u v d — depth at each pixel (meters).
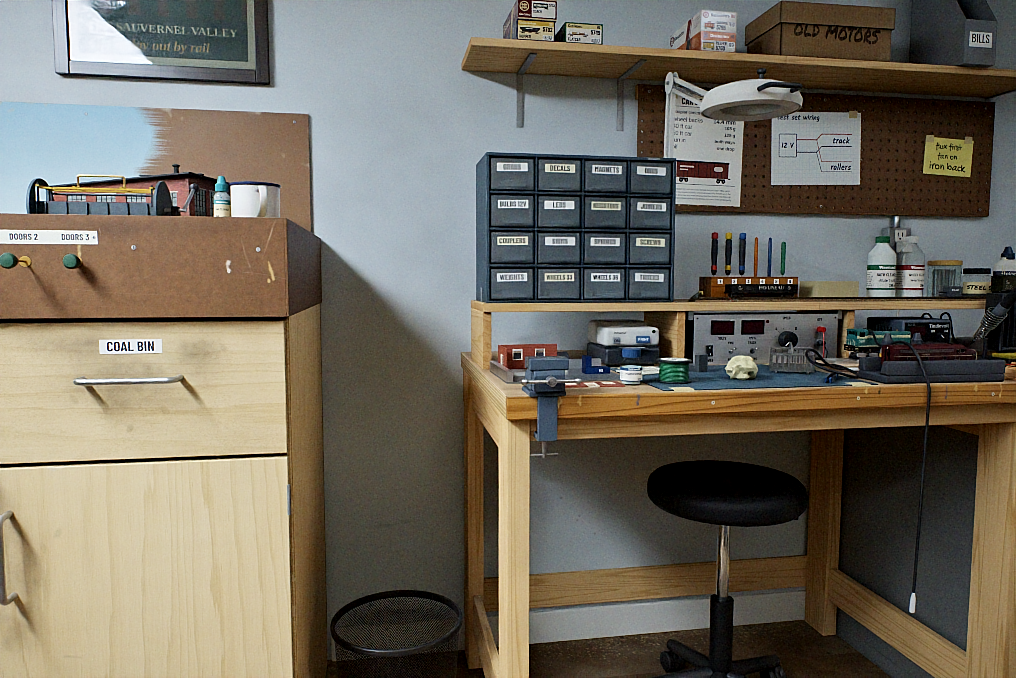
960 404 1.286
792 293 1.598
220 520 1.167
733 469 1.618
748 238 1.937
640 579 1.948
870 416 1.296
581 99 1.826
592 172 1.476
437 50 1.753
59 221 1.074
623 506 1.938
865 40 1.746
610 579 1.933
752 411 1.216
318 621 1.599
